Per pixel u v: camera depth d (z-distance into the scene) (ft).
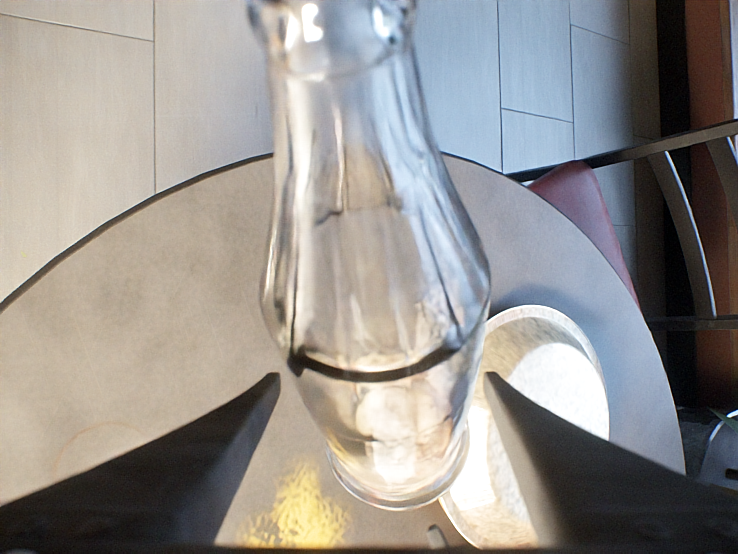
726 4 5.747
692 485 0.328
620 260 3.835
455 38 5.100
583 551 0.234
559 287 2.113
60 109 3.442
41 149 3.385
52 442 1.244
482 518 1.751
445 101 5.023
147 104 3.710
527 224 2.032
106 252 1.311
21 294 1.221
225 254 1.458
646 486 0.329
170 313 1.383
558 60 5.817
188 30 3.859
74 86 3.484
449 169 1.850
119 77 3.622
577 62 5.973
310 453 1.571
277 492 1.517
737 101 5.746
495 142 5.329
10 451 1.202
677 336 6.596
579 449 0.382
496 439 1.708
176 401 1.386
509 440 0.446
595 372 1.956
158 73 3.751
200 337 1.420
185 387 1.398
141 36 3.700
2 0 3.290
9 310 1.207
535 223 2.054
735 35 5.765
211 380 1.432
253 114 4.092
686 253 3.638
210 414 0.461
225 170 1.465
